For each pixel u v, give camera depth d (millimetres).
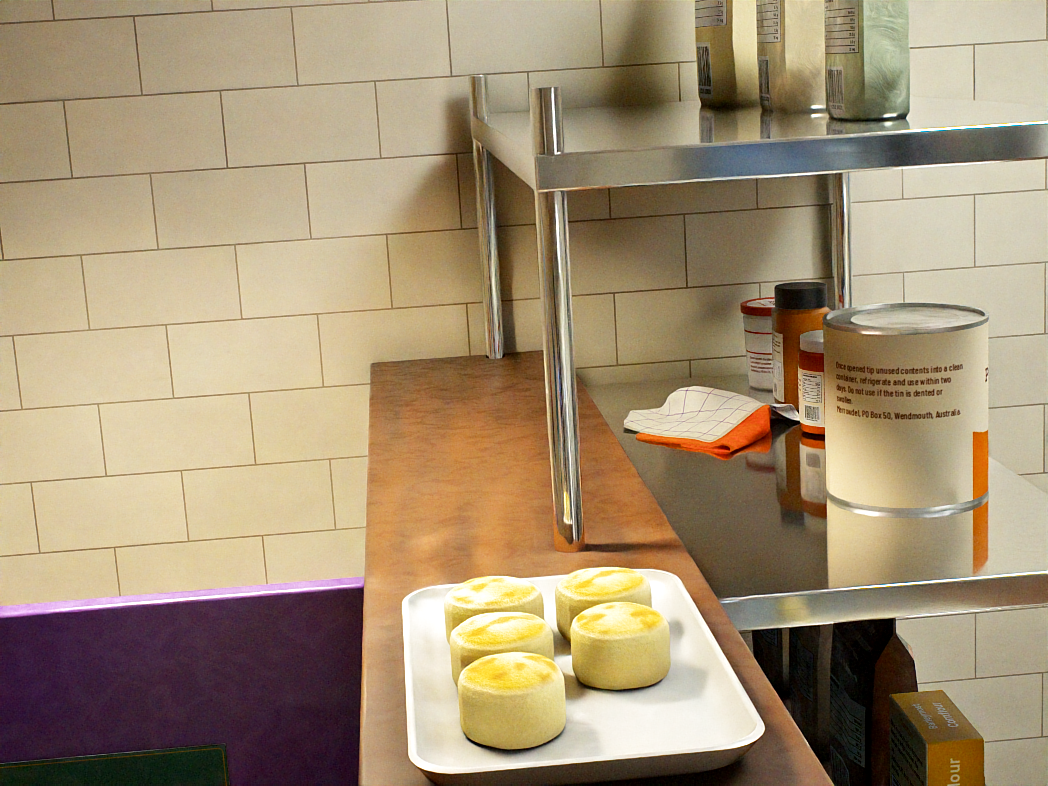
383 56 2132
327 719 1394
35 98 2106
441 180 2170
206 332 2185
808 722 1925
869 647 1694
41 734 1375
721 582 1384
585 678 1025
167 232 2154
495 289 2161
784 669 2096
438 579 1277
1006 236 2250
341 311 2194
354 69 2132
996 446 2309
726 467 1753
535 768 887
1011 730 2399
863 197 2222
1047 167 2235
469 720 952
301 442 2225
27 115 2110
